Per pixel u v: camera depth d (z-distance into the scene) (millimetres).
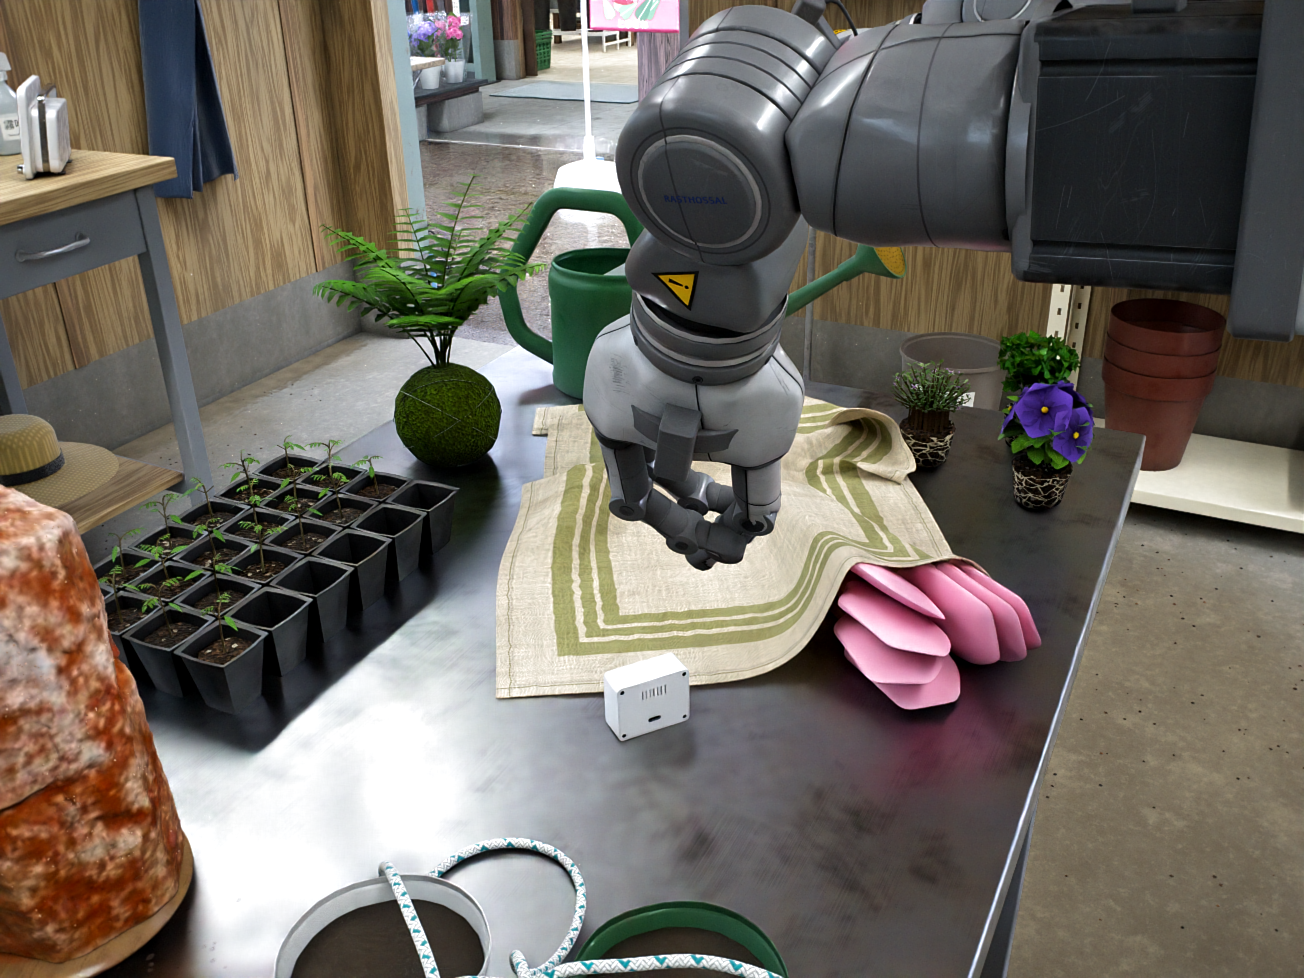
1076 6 344
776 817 679
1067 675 795
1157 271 314
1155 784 1869
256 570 865
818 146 347
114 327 3035
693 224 383
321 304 3719
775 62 368
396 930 522
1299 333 299
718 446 485
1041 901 1658
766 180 361
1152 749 1945
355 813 689
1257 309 297
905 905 617
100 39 2829
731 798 694
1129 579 2425
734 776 712
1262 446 2751
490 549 965
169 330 2372
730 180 364
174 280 3180
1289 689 2080
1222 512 2501
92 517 2359
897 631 743
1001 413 1192
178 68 2962
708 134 357
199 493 2535
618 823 678
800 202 362
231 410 3331
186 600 822
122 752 557
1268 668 2137
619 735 740
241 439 3153
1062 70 306
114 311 3025
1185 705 2048
